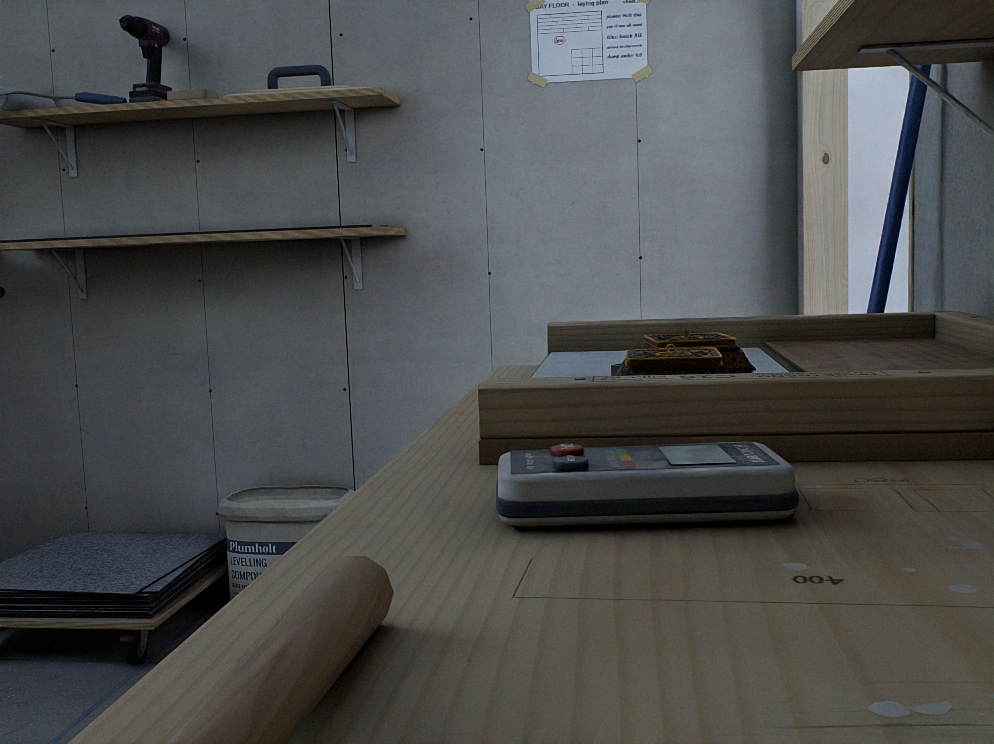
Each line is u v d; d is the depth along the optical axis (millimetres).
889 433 680
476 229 2748
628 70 2649
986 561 462
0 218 2918
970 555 472
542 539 525
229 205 2827
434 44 2706
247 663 295
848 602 417
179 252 2862
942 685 336
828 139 2495
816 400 681
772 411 685
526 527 547
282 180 2800
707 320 1253
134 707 342
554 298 2743
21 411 2979
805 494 598
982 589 426
